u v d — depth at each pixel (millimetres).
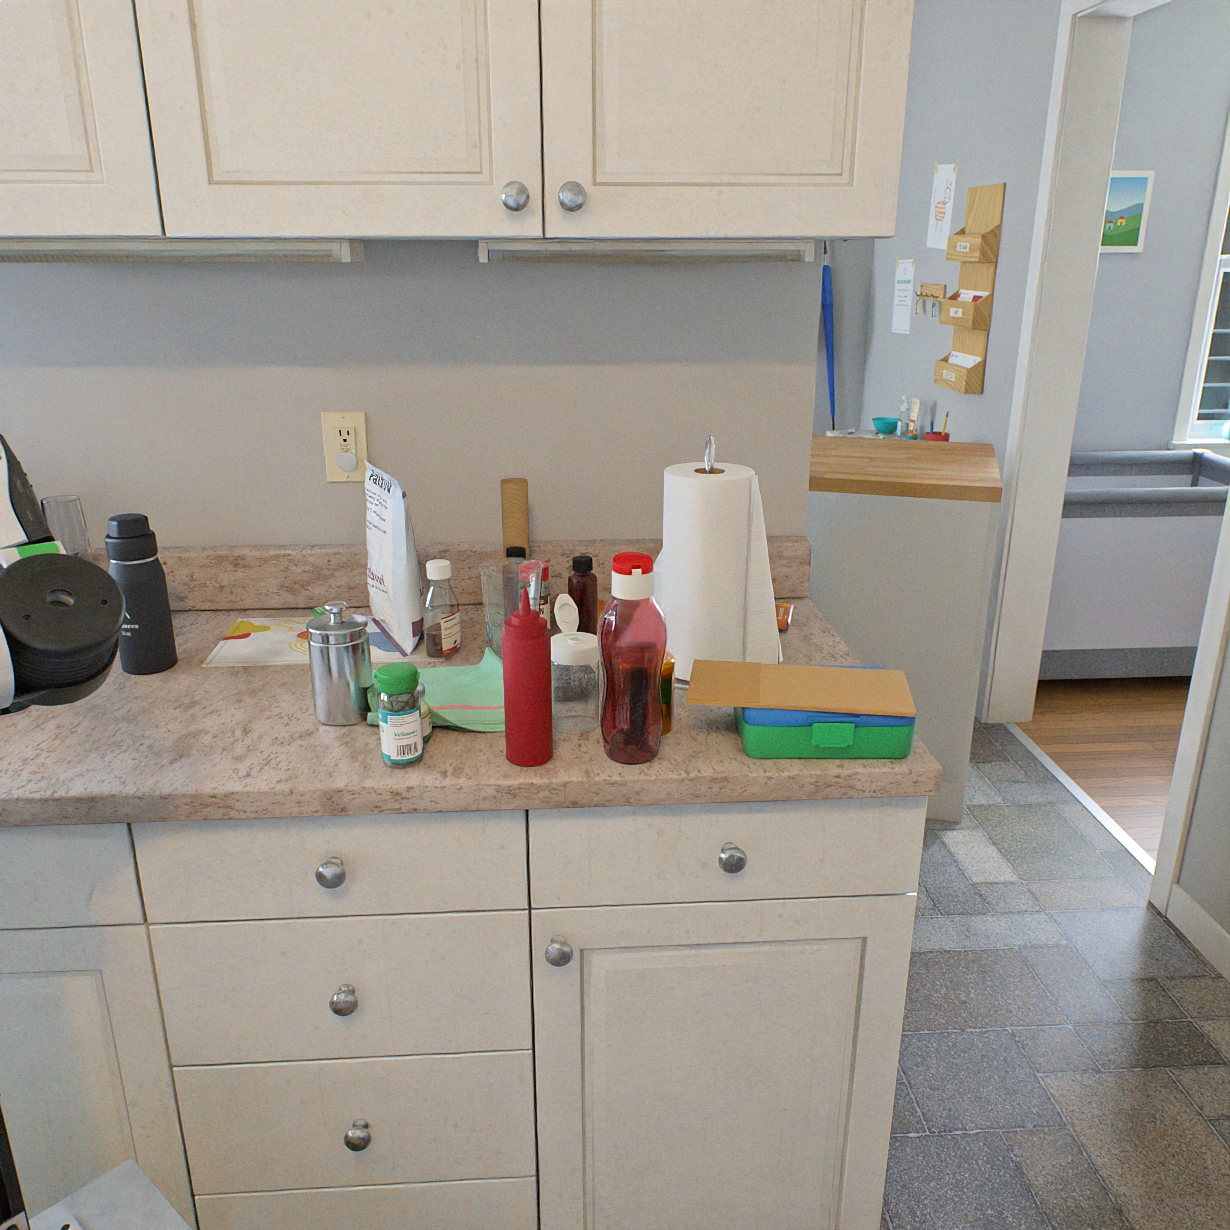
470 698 1387
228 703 1393
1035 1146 1850
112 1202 1184
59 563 889
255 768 1218
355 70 1233
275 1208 1402
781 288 1684
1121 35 2842
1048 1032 2120
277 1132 1361
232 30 1211
